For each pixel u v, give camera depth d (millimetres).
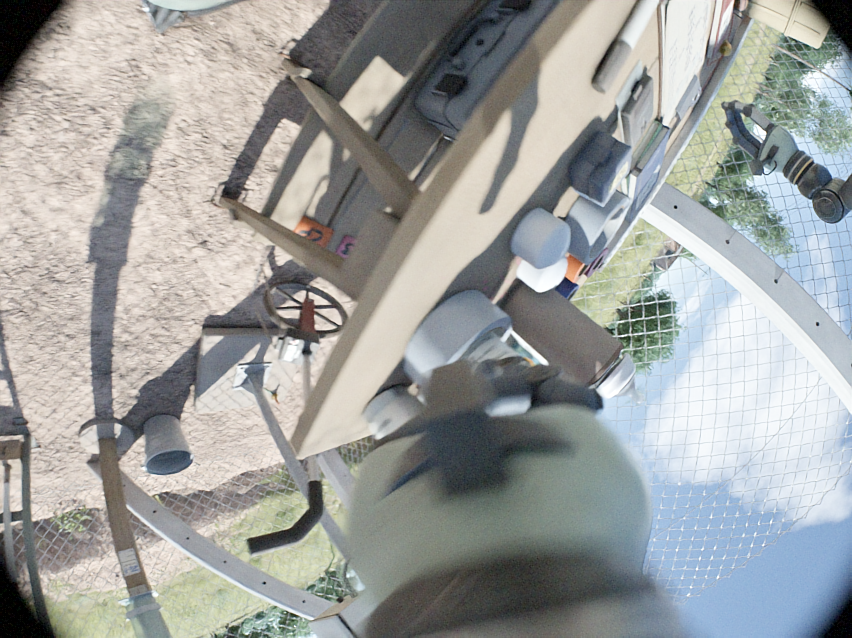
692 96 306
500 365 171
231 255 772
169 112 400
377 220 224
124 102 308
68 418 542
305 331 767
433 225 185
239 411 1244
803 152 193
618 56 147
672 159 469
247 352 1002
